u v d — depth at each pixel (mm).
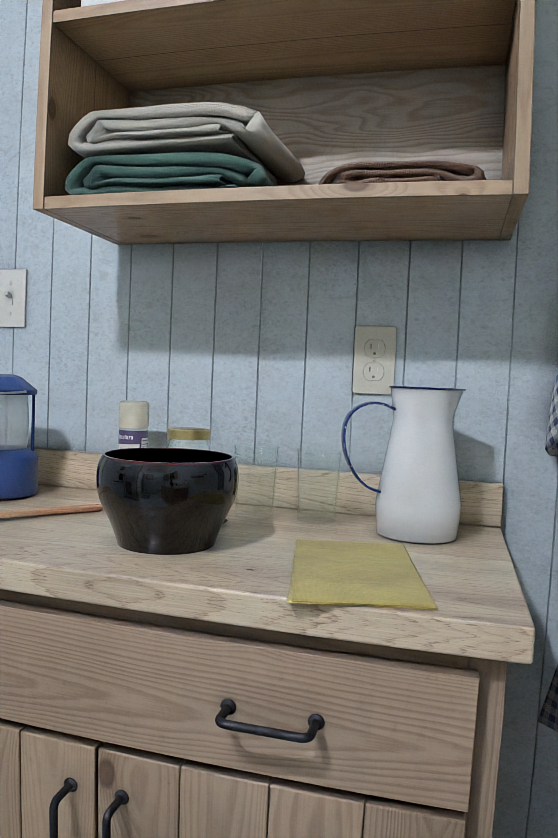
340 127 1091
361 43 979
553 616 1048
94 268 1233
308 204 886
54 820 712
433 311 1077
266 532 949
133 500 776
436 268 1072
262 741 684
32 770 762
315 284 1125
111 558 778
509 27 908
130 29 962
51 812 710
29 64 1252
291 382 1144
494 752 642
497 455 1061
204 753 702
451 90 1042
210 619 688
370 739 654
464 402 1070
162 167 936
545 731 1059
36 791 762
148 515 779
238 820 696
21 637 756
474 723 627
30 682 756
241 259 1158
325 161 1101
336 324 1119
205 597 688
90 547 822
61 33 970
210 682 697
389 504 931
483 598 685
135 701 721
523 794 1072
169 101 1168
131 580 710
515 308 1043
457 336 1070
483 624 616
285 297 1140
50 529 906
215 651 693
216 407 1182
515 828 1077
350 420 1121
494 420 1059
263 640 700
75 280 1244
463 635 621
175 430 1059
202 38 984
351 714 658
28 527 911
